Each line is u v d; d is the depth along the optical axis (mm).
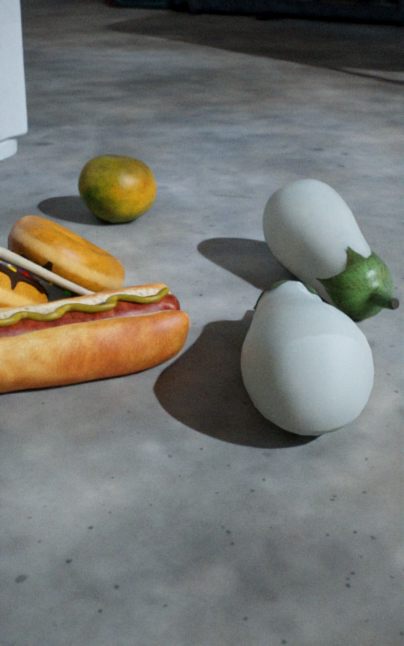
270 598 339
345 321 424
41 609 331
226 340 559
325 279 585
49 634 319
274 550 367
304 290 516
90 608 332
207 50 2067
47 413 470
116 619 327
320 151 1070
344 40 2387
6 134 766
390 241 751
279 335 419
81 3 3698
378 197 881
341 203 633
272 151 1064
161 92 1467
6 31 731
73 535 374
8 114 762
